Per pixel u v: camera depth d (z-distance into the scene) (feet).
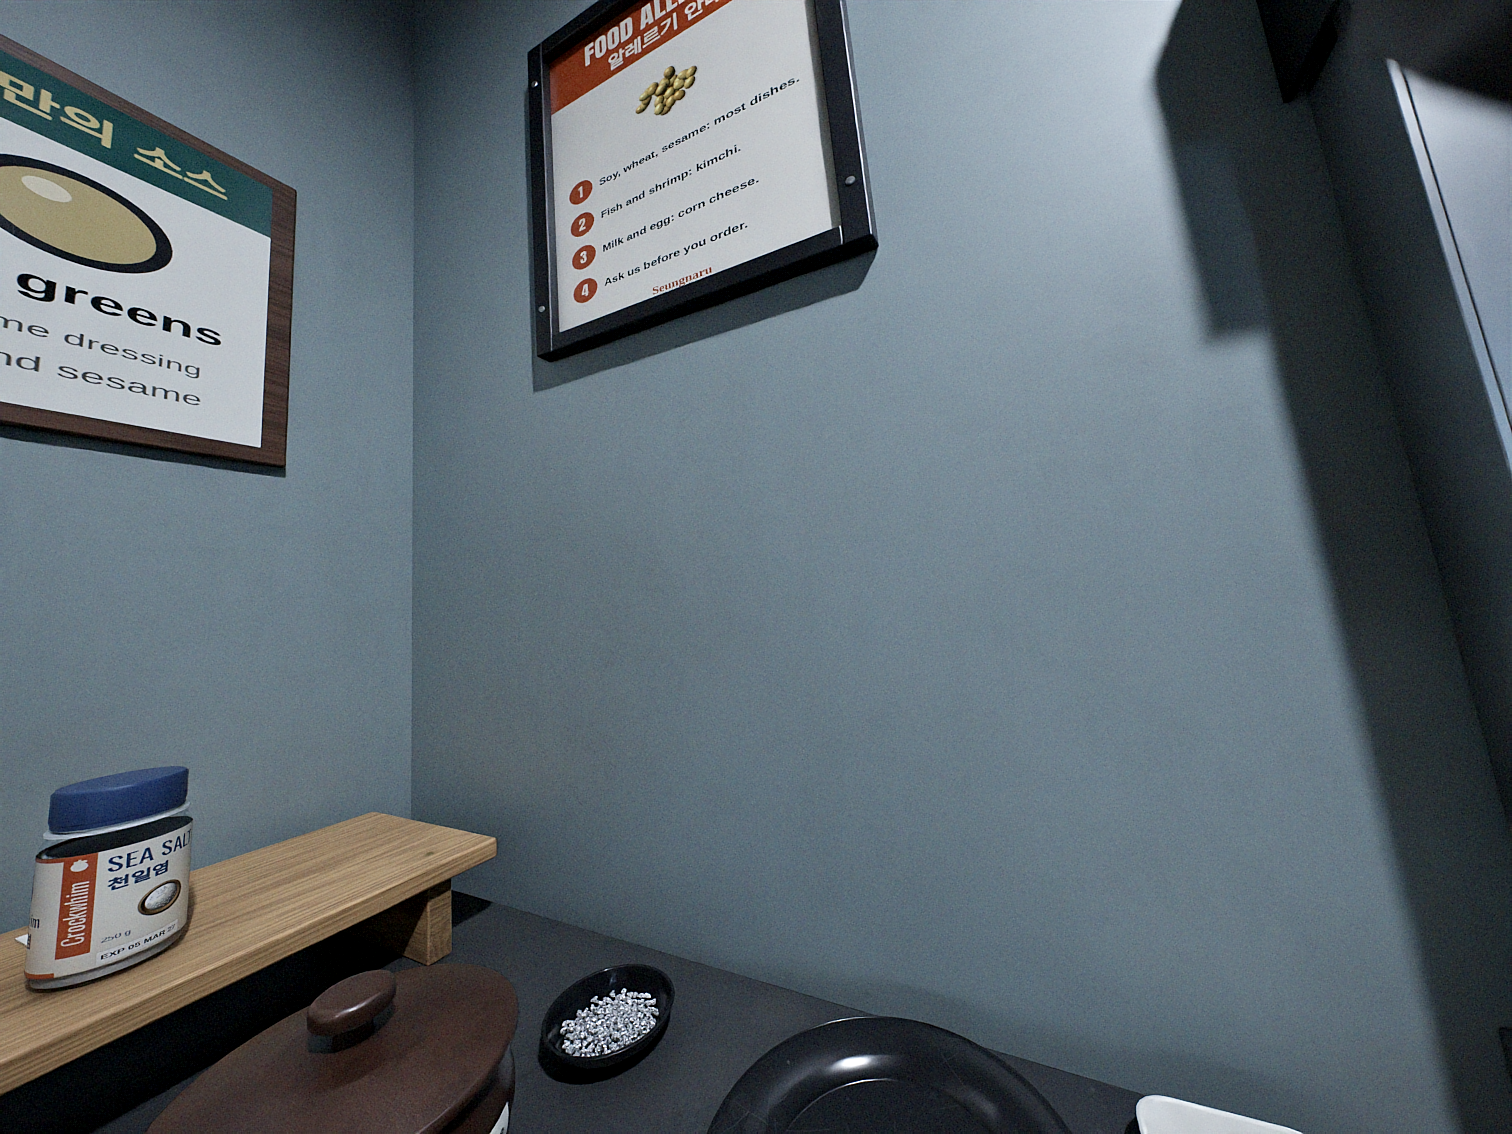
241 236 1.676
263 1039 0.780
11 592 1.232
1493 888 0.768
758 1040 1.014
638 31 1.686
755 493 1.375
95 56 1.480
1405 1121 0.786
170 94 1.607
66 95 1.394
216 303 1.598
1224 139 0.991
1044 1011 0.997
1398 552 0.841
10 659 1.217
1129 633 0.990
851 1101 0.863
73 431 1.323
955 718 1.112
